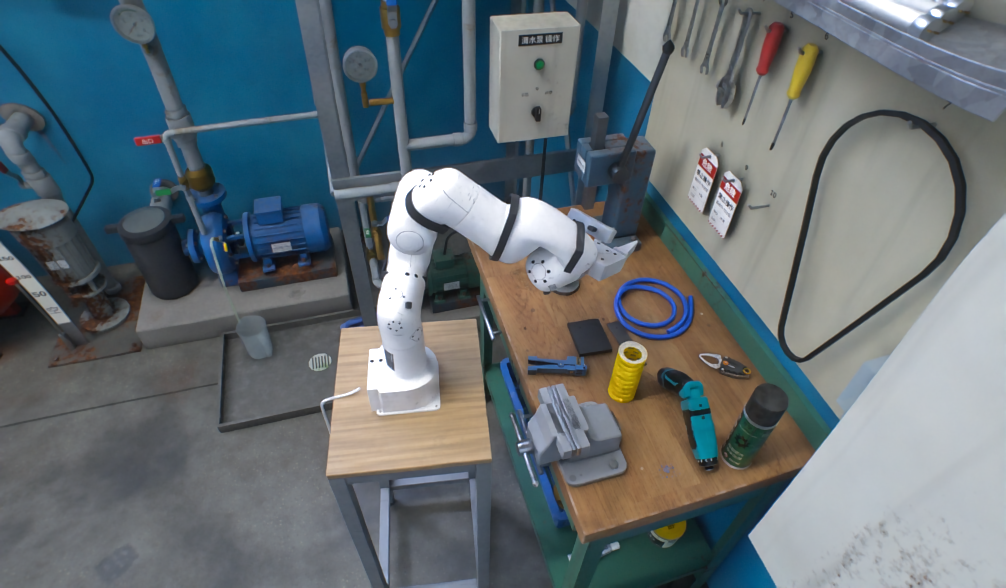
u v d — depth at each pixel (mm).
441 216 861
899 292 886
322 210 2412
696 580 1717
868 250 976
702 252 1500
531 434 1107
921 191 857
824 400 1164
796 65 1002
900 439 729
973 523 659
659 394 1273
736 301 1397
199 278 2488
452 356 1297
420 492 1976
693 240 1531
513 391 1919
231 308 2373
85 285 2309
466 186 855
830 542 890
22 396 2166
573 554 1305
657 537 1642
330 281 2512
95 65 2106
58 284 2203
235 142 2471
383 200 2118
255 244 2335
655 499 1099
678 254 1578
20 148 2055
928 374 673
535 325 1401
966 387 631
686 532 1715
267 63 2288
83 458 1994
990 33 718
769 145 1169
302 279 2489
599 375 1302
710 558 1661
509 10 2436
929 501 703
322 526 1876
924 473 702
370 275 2723
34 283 2085
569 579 1385
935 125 816
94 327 2379
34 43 2032
